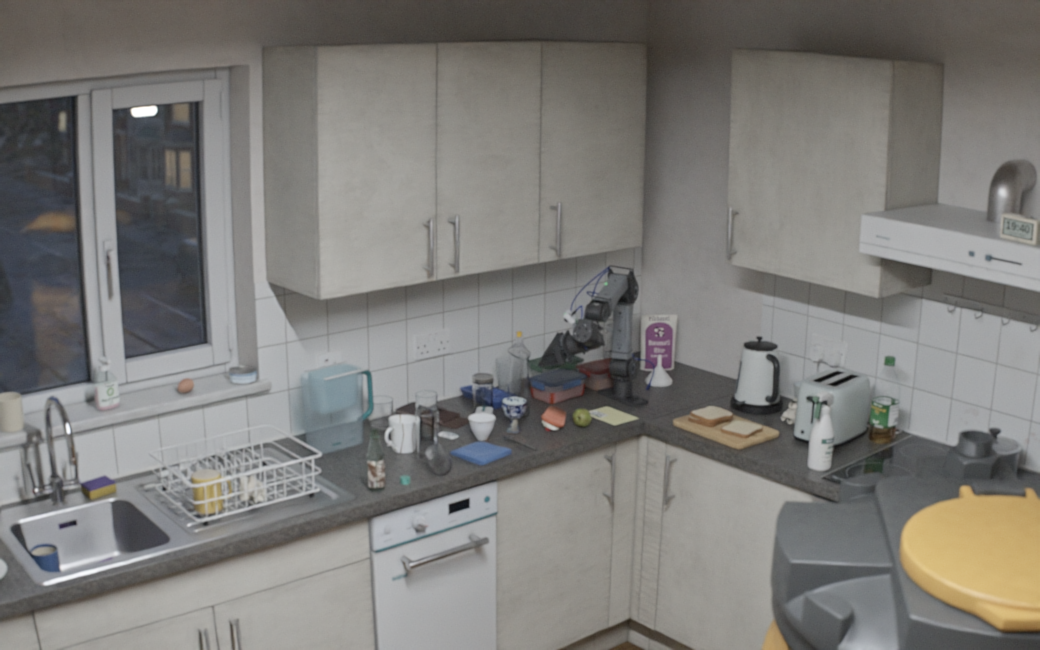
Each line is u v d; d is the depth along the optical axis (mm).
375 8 3484
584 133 3733
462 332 3987
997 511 2178
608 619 3959
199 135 3336
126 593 2711
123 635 2724
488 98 3447
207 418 3397
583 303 4340
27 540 2901
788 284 3982
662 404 3959
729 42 3991
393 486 3237
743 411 3875
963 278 3444
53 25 2813
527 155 3595
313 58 3049
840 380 3614
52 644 2590
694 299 4337
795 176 3489
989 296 3381
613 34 4164
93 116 3059
